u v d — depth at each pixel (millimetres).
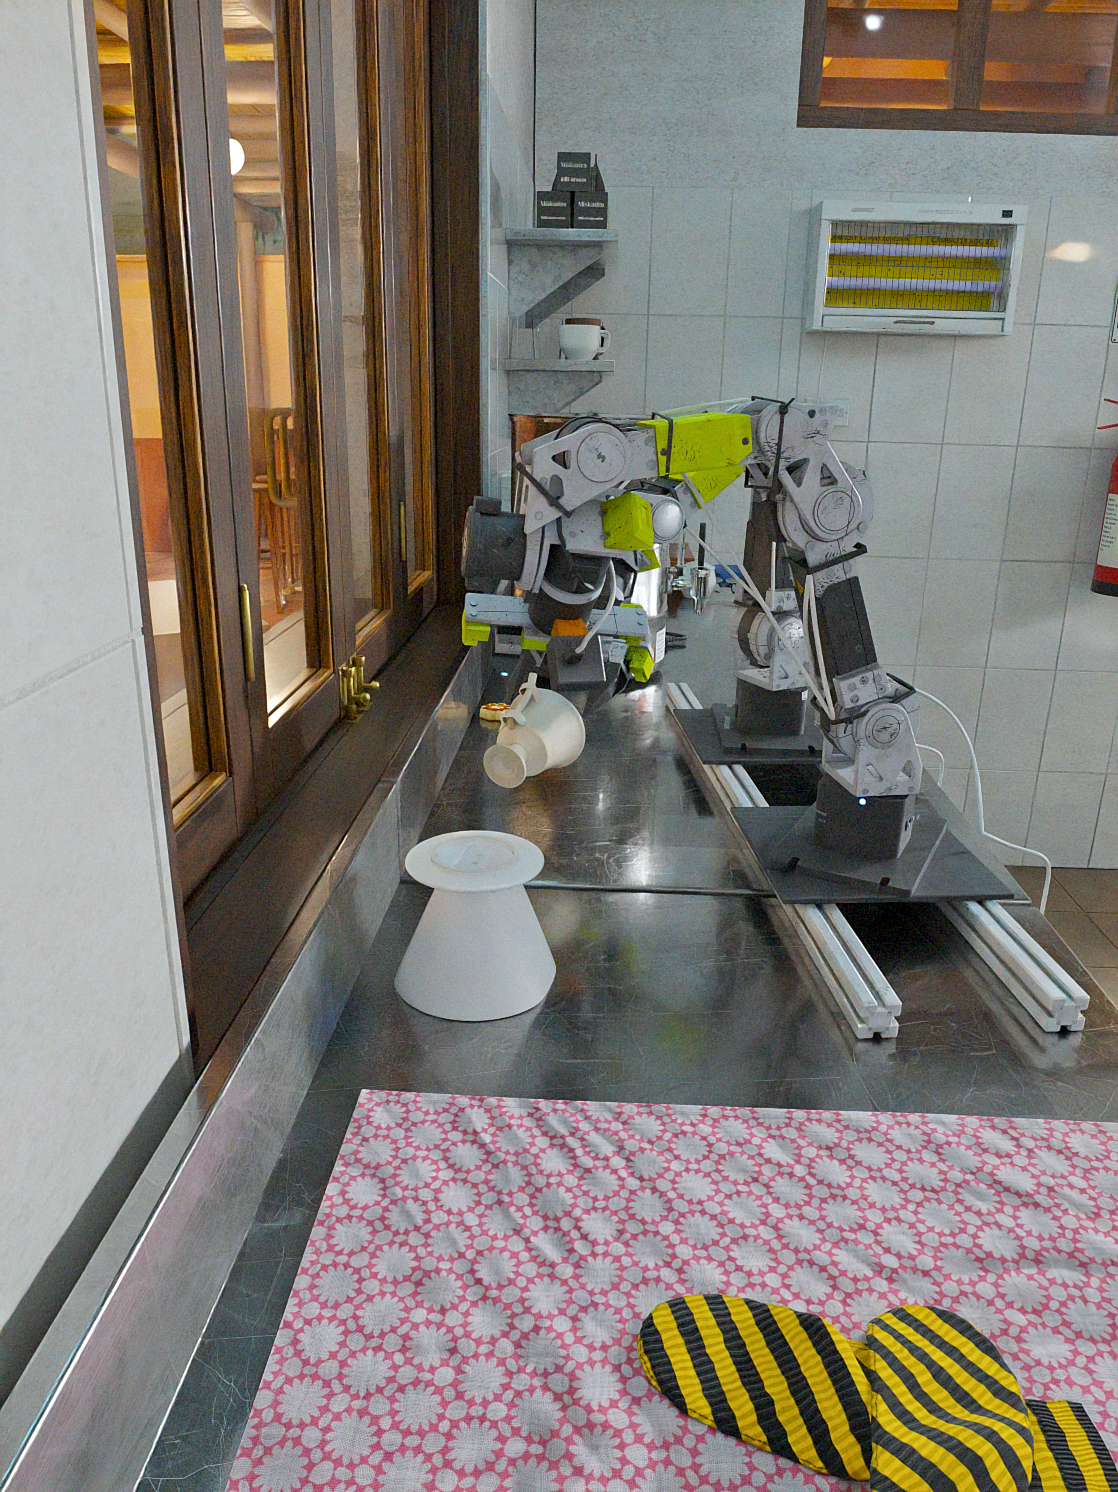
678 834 1098
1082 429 2743
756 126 2560
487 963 766
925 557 2874
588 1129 655
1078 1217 587
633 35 2510
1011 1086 702
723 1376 483
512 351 2226
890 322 2590
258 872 859
